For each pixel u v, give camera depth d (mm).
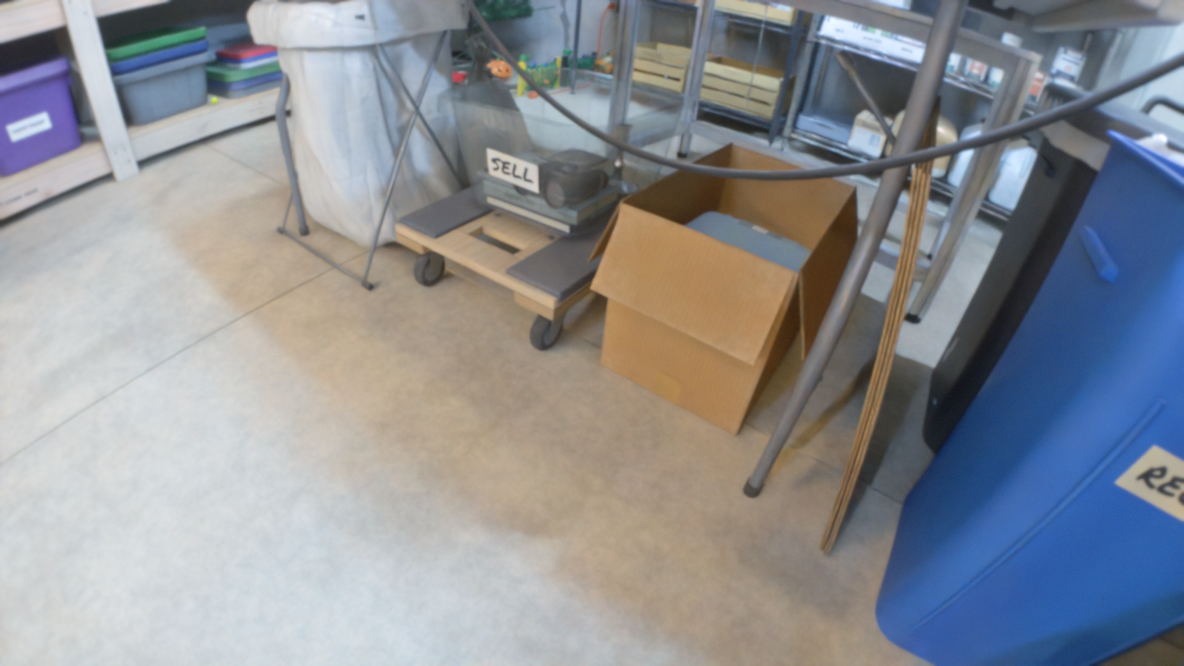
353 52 814
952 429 768
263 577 563
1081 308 364
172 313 938
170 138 1590
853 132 1805
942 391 821
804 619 587
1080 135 473
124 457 657
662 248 703
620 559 645
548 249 923
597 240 963
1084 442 310
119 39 1580
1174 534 275
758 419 856
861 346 1040
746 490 730
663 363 836
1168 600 295
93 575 507
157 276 1036
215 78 1744
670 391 858
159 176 1503
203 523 603
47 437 653
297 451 721
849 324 1099
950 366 836
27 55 1317
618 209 739
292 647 504
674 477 754
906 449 821
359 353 900
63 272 1024
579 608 589
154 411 737
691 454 790
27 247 1111
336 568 591
